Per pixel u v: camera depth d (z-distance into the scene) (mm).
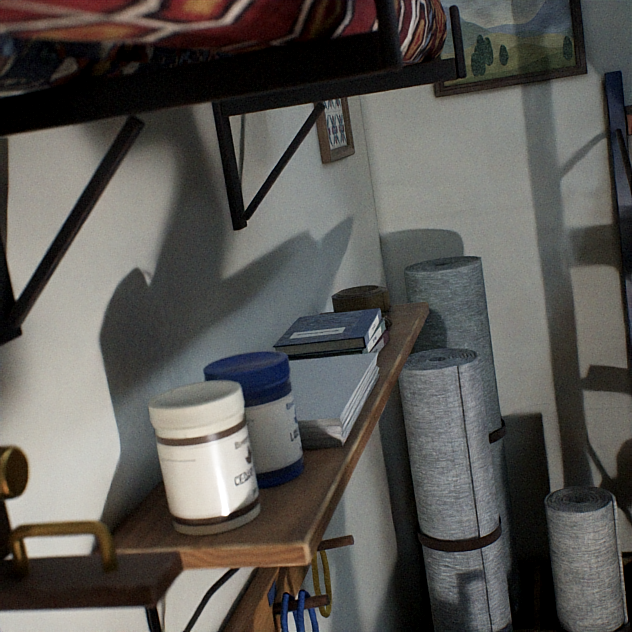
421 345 2483
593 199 2597
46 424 901
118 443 1039
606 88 2481
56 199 964
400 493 2637
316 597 1366
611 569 2139
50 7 369
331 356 1456
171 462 942
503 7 2532
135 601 618
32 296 818
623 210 2535
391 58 702
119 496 1028
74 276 983
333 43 708
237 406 947
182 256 1274
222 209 1450
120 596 620
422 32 1232
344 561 1950
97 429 997
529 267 2674
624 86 2518
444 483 2139
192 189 1336
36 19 394
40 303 913
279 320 1681
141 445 1094
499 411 2544
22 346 875
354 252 2374
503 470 2541
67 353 953
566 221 2625
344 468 1077
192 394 968
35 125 773
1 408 833
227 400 935
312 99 1421
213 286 1377
